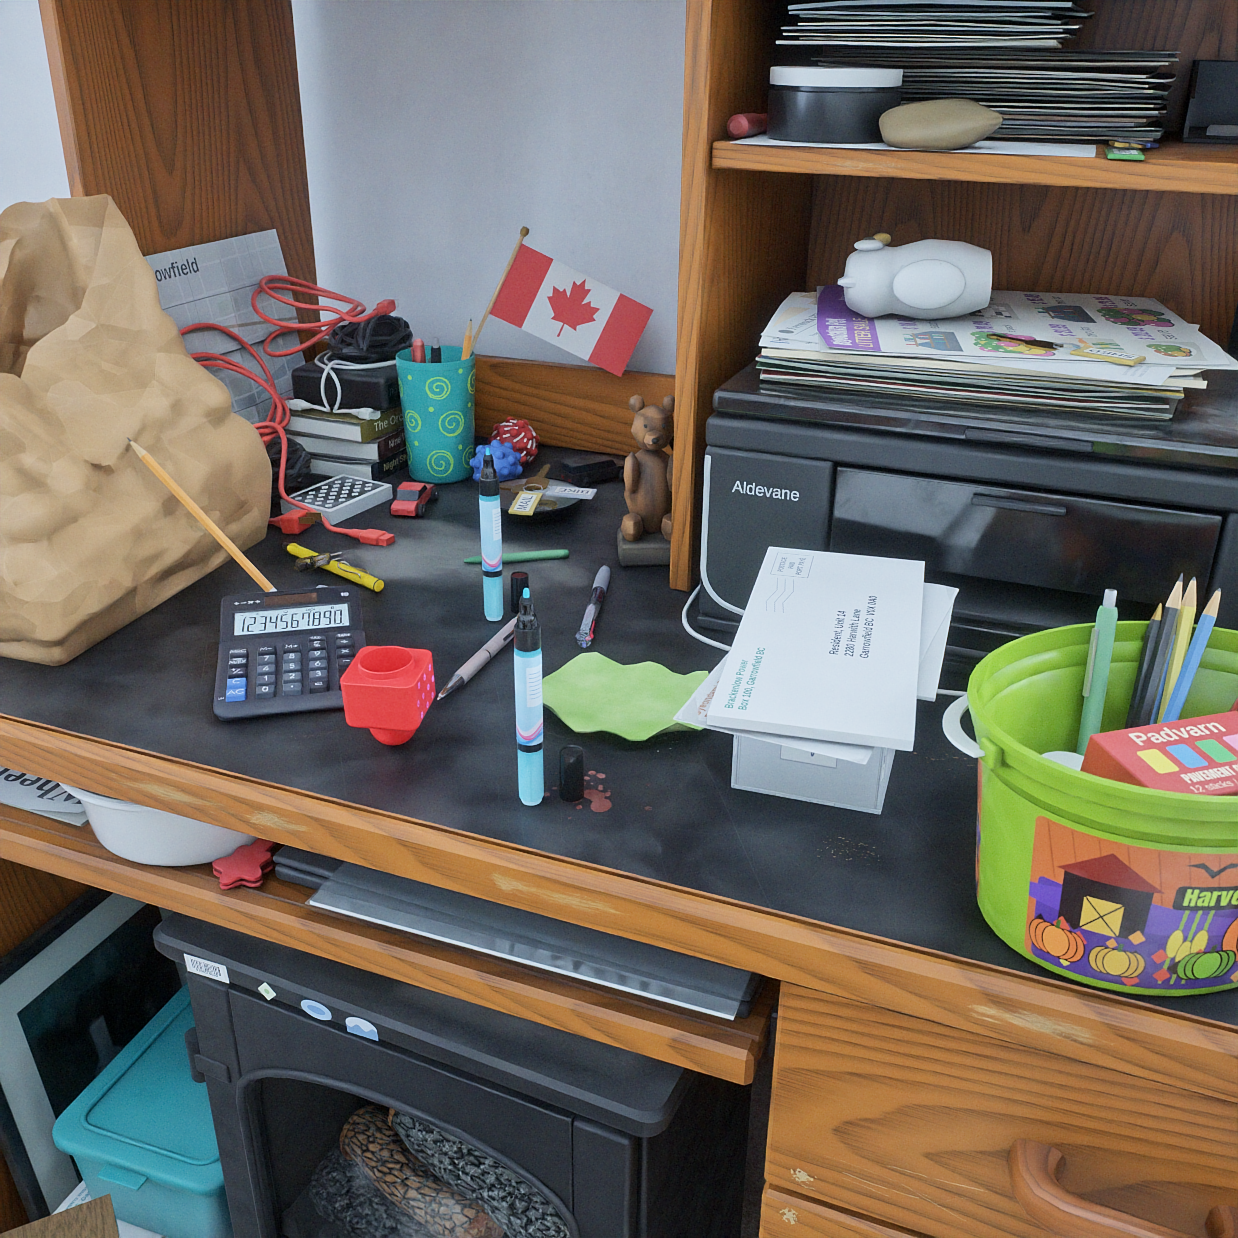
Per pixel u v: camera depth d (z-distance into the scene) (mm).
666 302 1290
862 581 799
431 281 1383
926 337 881
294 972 873
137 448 951
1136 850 543
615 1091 778
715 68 855
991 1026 604
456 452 1236
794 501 875
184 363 1013
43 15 1022
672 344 1305
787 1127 699
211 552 1036
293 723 814
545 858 683
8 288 1016
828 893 657
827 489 863
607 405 1320
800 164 853
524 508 1120
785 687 668
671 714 825
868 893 658
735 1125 1042
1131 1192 627
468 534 1125
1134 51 893
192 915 843
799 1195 724
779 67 860
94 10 1055
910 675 681
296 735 800
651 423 1009
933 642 742
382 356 1261
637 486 1038
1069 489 801
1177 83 1023
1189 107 903
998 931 620
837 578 803
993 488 819
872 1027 647
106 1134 1112
